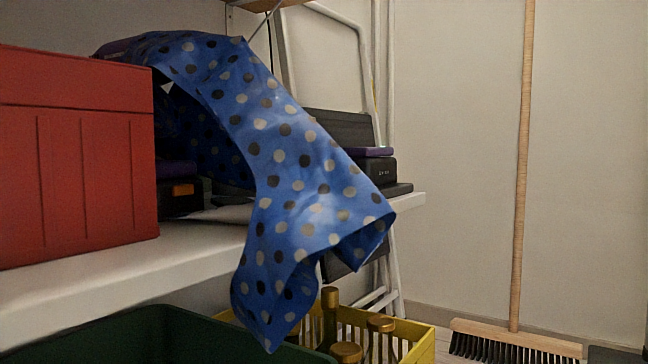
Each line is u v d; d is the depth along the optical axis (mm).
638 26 974
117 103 340
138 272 277
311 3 1036
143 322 652
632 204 1006
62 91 304
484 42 1162
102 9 625
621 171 1013
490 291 1203
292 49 1013
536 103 1103
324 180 350
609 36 1006
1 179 275
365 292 1398
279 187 354
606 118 1022
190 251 331
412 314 1327
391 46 1274
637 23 974
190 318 633
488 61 1160
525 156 1030
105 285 255
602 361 951
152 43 419
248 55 392
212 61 401
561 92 1070
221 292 854
